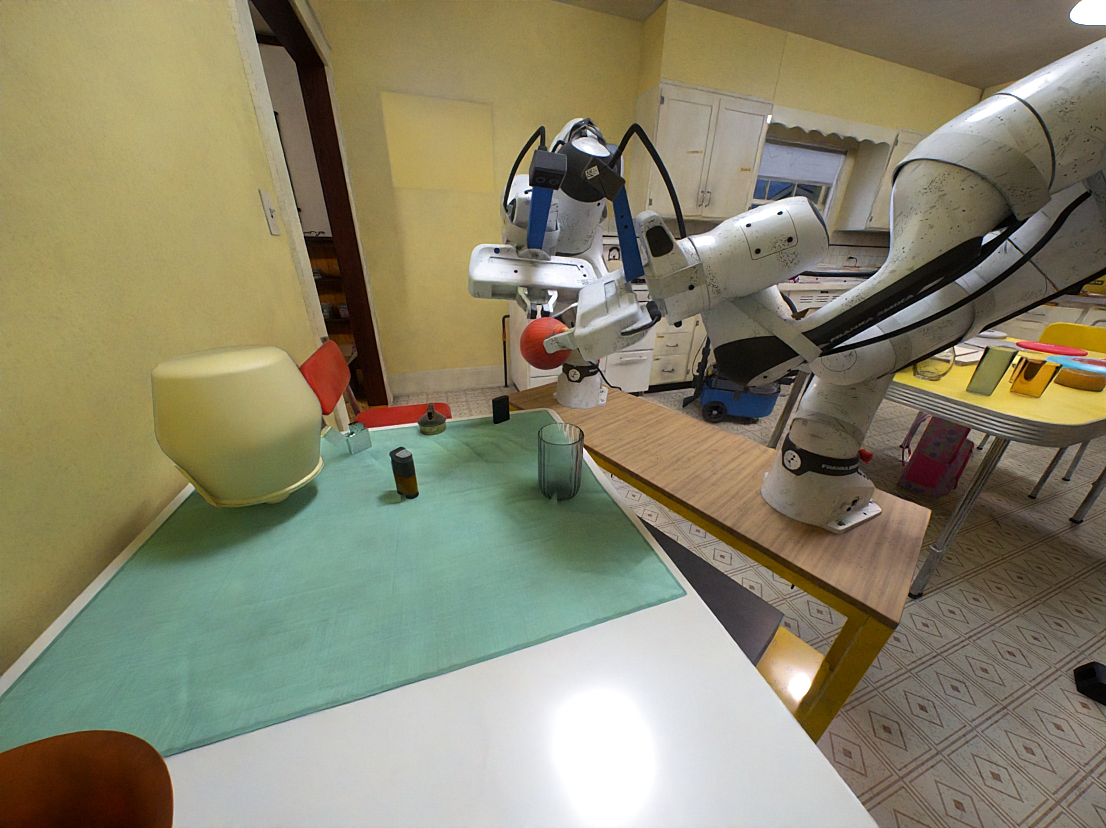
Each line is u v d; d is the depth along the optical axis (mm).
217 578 385
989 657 1081
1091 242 374
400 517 479
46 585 358
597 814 229
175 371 366
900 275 349
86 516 407
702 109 2473
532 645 328
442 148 2350
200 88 731
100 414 439
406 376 2866
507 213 571
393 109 2191
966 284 442
